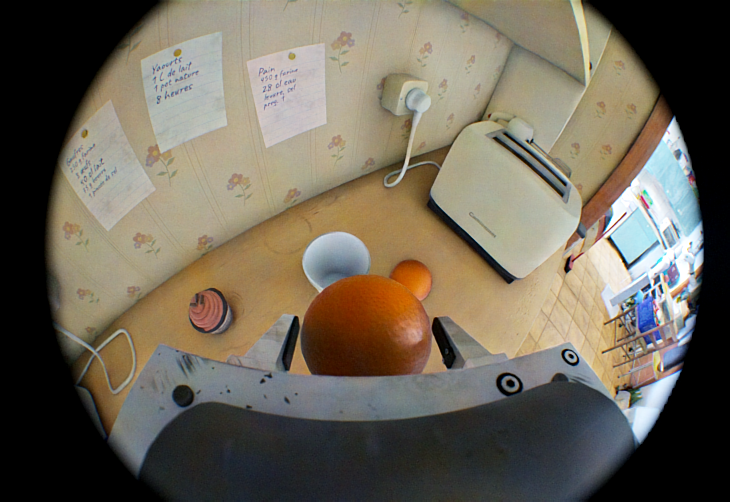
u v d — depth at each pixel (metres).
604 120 0.314
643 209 1.409
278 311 0.298
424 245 0.398
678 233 0.978
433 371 0.284
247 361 0.066
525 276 0.369
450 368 0.090
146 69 0.077
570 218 0.236
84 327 0.131
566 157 0.489
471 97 0.489
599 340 1.256
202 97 0.154
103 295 0.167
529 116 0.484
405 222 0.420
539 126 0.477
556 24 0.076
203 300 0.223
